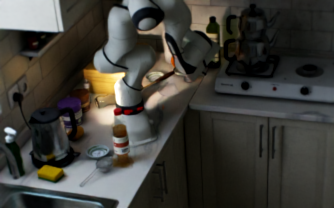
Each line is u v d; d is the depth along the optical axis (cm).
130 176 272.4
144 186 286.3
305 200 332.5
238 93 320.3
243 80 319.4
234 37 353.6
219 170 339.3
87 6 273.9
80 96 314.4
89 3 275.4
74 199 261.8
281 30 343.7
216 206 352.4
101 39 371.8
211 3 347.6
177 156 327.1
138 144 290.6
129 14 260.1
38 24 257.7
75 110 303.5
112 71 282.9
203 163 339.5
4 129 285.8
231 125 323.3
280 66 328.5
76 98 308.7
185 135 334.0
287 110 307.9
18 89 292.0
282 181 331.6
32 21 257.8
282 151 322.5
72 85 337.9
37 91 309.4
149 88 334.7
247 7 343.0
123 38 265.9
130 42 269.5
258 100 317.4
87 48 355.8
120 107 292.8
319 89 309.0
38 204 268.5
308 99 310.6
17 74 290.9
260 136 315.8
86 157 286.3
